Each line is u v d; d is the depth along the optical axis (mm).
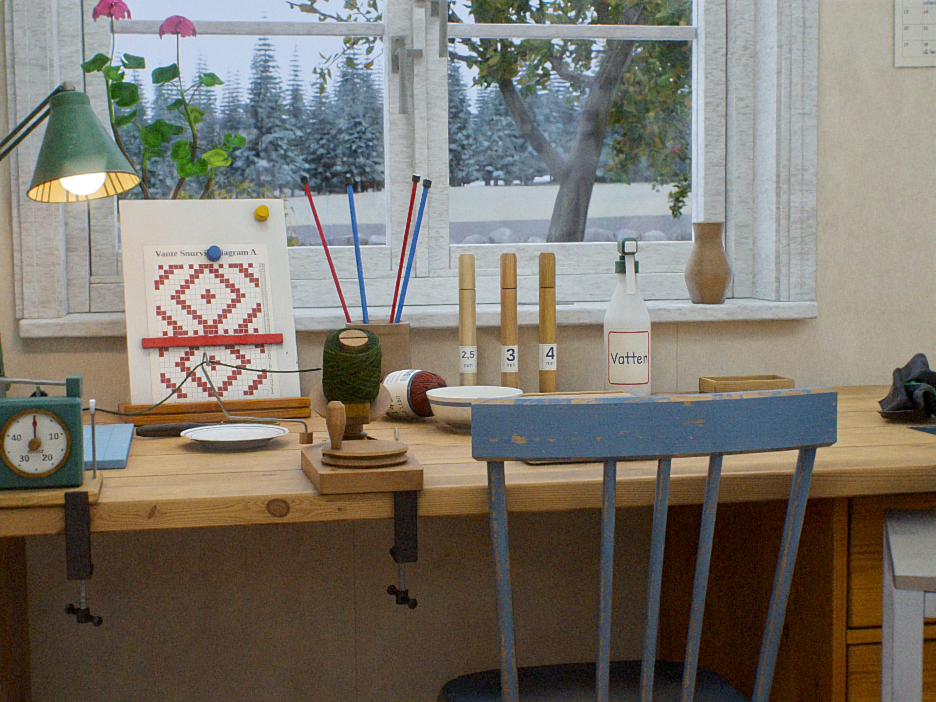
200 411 2109
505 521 1588
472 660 2422
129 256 2167
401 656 2400
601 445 1549
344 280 2434
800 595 1863
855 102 2459
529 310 2350
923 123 2484
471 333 2266
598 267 2527
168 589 2323
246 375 2159
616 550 2451
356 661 2387
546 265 2278
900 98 2473
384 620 2390
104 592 2306
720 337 2452
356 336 1721
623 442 1551
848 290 2485
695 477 1651
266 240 2229
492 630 2424
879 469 1689
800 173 2438
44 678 2301
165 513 1547
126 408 2079
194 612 2334
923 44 2470
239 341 2163
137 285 2157
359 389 1721
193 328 2159
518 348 2392
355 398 1725
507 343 2268
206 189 2269
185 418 2103
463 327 2266
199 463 1770
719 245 2404
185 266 2183
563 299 2501
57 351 2262
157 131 2226
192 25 2250
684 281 2537
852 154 2466
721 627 2147
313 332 2330
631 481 1636
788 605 1902
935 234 2505
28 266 2231
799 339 2477
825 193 2464
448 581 2404
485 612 2419
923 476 1699
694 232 2415
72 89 1969
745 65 2524
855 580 1776
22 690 2144
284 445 1902
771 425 1589
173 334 2149
